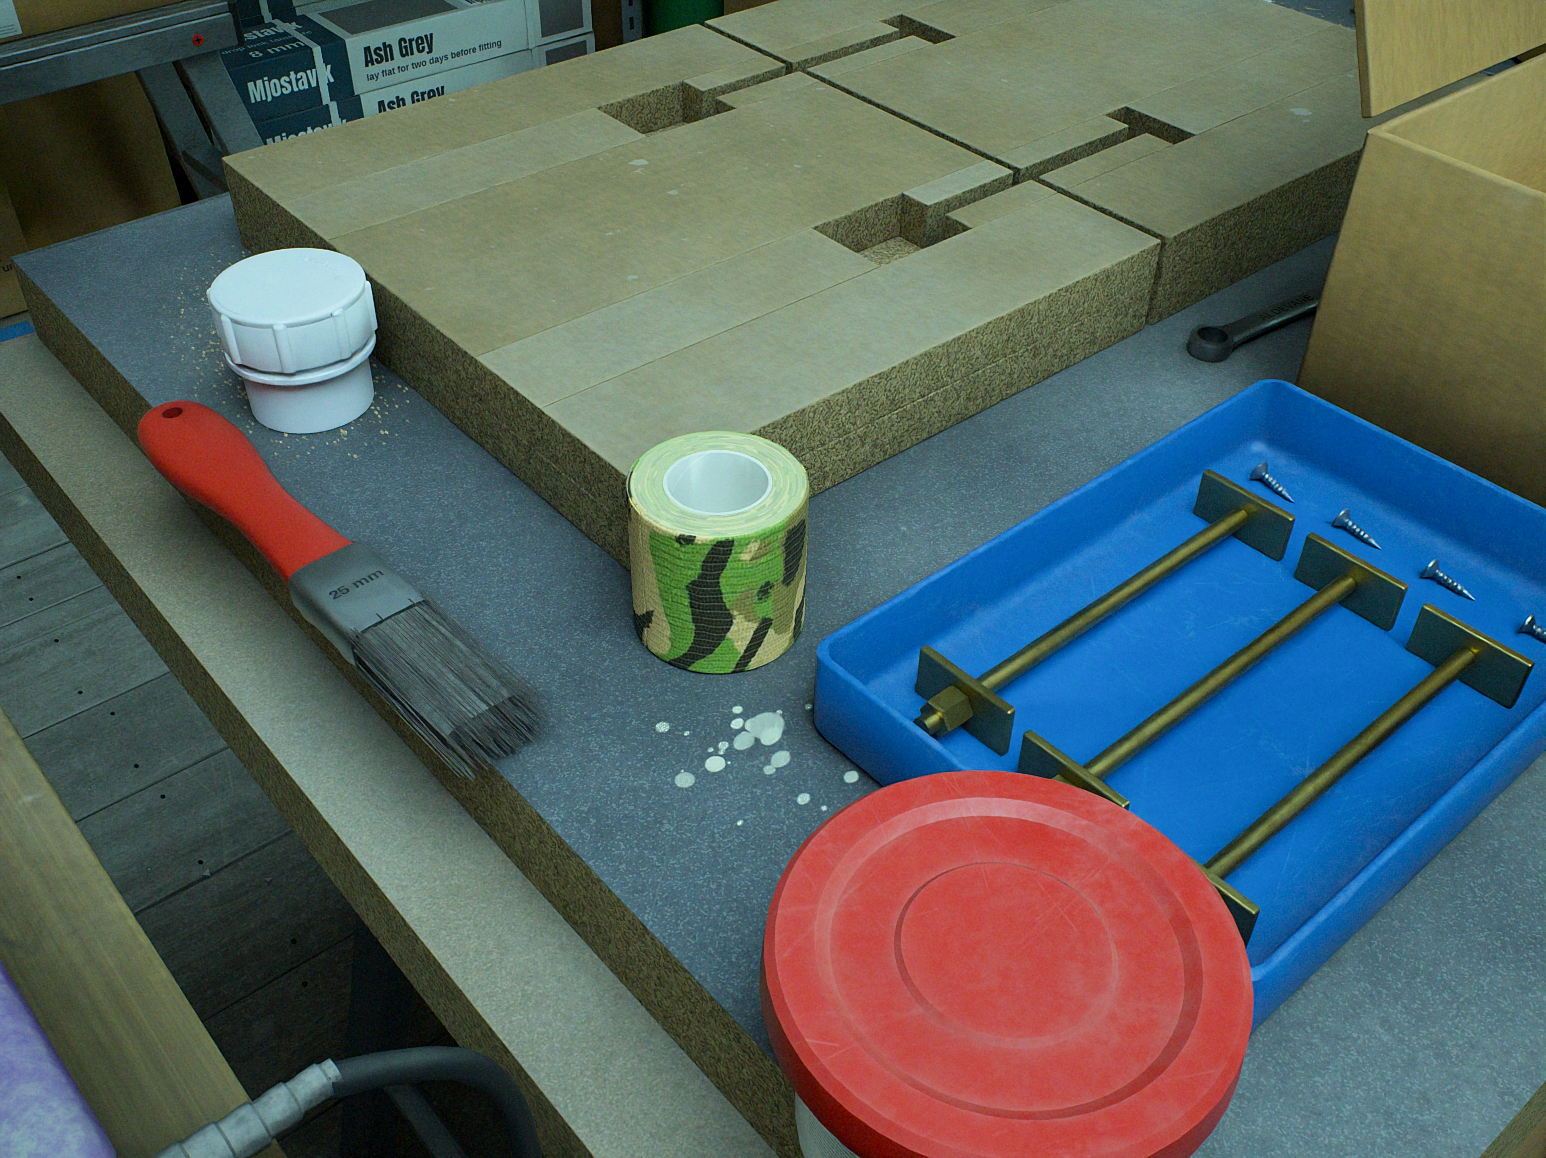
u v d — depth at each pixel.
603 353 0.488
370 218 0.558
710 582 0.406
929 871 0.299
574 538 0.476
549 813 0.389
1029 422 0.529
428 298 0.514
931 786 0.313
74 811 1.422
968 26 0.716
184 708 1.527
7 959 0.324
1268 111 0.645
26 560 1.702
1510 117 0.510
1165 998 0.277
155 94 1.944
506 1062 0.387
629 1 2.421
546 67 0.670
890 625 0.413
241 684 0.477
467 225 0.555
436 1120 0.907
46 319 0.605
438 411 0.529
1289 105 0.650
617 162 0.597
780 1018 0.272
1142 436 0.524
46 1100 0.227
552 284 0.522
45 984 0.319
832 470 0.493
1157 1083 0.261
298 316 0.486
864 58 0.684
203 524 0.539
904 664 0.426
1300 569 0.456
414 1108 0.914
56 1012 0.314
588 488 0.461
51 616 1.630
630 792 0.395
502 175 0.587
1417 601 0.452
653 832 0.385
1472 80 0.675
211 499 0.472
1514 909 0.370
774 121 0.629
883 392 0.489
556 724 0.413
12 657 1.580
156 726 1.507
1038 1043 0.269
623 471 0.439
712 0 2.443
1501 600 0.453
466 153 0.601
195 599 0.508
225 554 0.526
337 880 0.459
